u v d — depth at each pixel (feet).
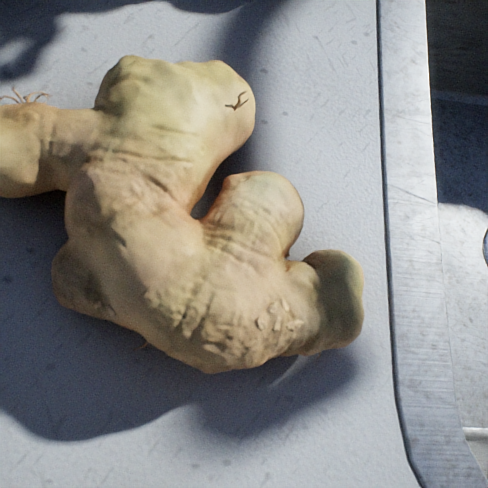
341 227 0.581
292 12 0.646
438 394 0.548
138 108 0.435
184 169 0.437
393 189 0.605
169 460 0.473
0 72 0.535
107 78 0.480
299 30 0.641
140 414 0.478
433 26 1.106
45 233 0.502
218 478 0.479
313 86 0.624
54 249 0.500
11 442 0.449
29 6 0.563
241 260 0.420
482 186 1.272
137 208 0.407
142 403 0.481
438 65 1.224
